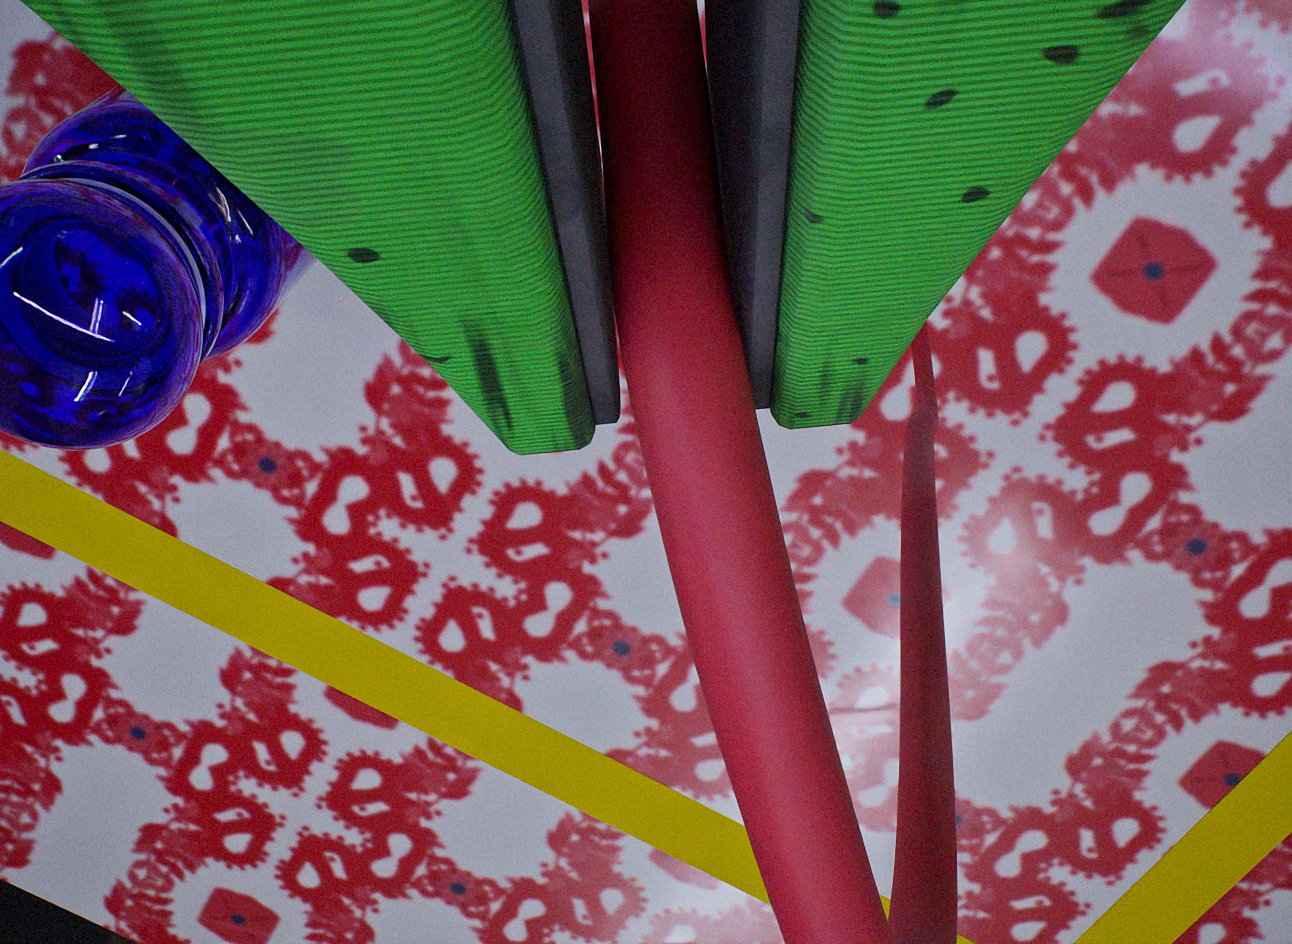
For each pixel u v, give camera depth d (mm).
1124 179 392
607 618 477
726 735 60
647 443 58
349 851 537
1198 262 400
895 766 490
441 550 472
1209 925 505
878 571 457
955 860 112
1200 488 431
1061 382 421
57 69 413
